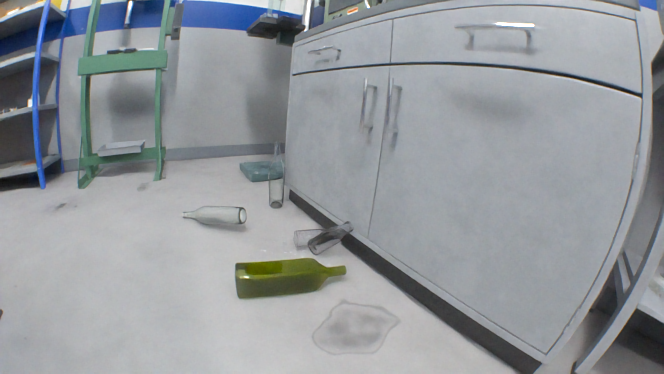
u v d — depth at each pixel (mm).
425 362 420
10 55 602
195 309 515
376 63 639
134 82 1456
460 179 473
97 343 312
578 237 257
